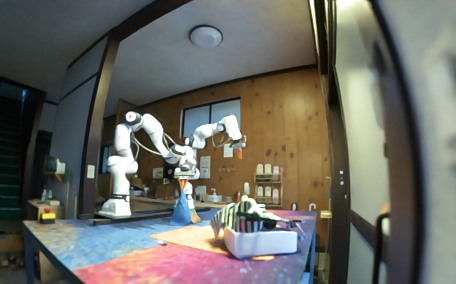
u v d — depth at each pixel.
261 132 2.892
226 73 3.060
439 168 0.153
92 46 2.101
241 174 2.935
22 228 2.196
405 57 0.198
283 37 2.165
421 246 0.178
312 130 2.559
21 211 2.700
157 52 2.470
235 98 3.241
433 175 0.165
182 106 3.680
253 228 0.623
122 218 1.073
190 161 1.306
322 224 2.317
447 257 0.126
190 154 1.400
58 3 1.402
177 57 2.614
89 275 0.396
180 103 3.718
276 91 2.876
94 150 1.732
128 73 2.940
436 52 0.125
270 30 2.064
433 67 0.136
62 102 2.315
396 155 0.250
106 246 0.637
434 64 0.133
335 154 1.864
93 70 1.929
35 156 6.321
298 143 2.624
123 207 1.180
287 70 2.826
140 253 0.616
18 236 1.805
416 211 0.189
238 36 2.198
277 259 0.605
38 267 1.603
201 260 0.599
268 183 2.732
